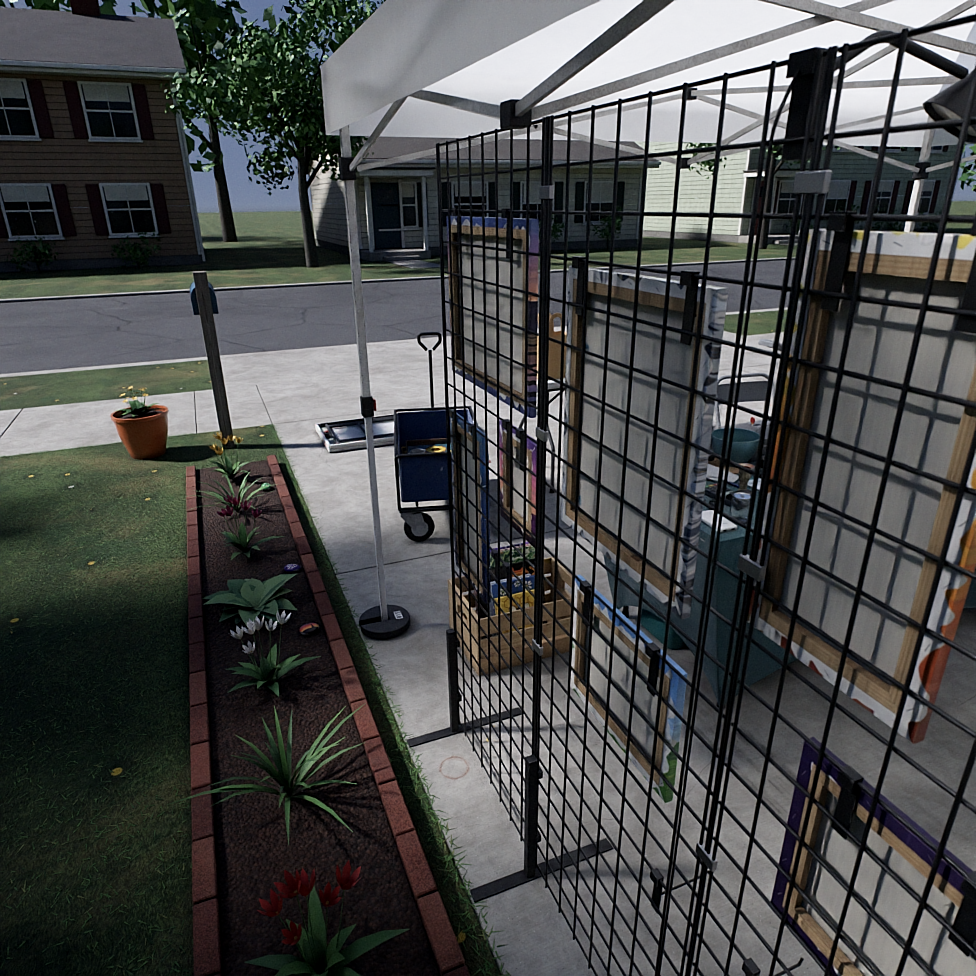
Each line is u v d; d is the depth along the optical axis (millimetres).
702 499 1020
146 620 3111
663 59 2418
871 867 834
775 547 877
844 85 2069
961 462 637
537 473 1474
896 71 619
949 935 722
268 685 2558
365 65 1757
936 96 817
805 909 957
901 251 658
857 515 774
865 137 3148
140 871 1937
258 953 1686
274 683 2570
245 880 1869
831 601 828
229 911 1787
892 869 805
